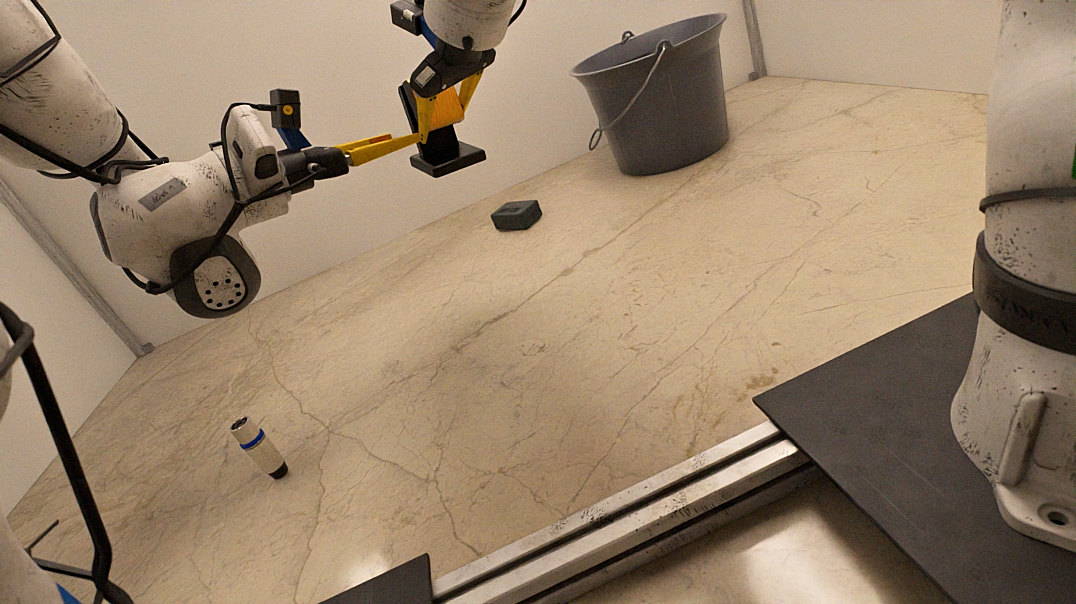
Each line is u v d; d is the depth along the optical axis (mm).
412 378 780
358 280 1214
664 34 1182
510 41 1253
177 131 1175
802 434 414
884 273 603
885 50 1022
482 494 545
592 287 812
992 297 295
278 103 601
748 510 423
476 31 542
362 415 746
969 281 546
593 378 634
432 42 615
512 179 1382
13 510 885
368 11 1167
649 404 566
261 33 1139
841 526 392
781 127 1071
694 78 993
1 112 420
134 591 609
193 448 840
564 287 843
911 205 693
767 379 536
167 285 564
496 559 426
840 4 1075
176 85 1141
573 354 688
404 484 599
